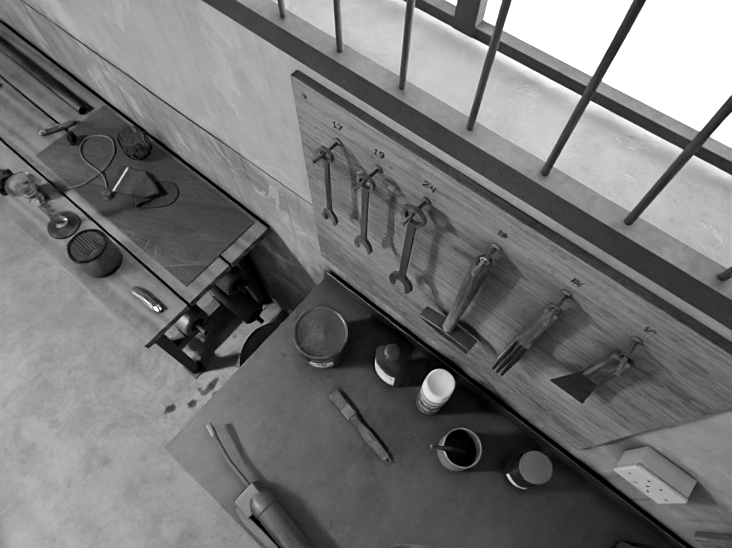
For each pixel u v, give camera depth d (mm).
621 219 545
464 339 938
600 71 436
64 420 2054
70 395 2097
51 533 1879
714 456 746
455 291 888
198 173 1526
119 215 1425
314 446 1188
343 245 1095
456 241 759
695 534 981
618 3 551
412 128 647
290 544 1052
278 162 1043
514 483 1093
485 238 700
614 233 544
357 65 648
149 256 1371
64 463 1983
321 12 730
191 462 1177
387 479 1155
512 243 666
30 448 2009
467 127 599
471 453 1173
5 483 1956
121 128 1561
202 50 902
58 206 1444
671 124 596
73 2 1169
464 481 1151
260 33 724
